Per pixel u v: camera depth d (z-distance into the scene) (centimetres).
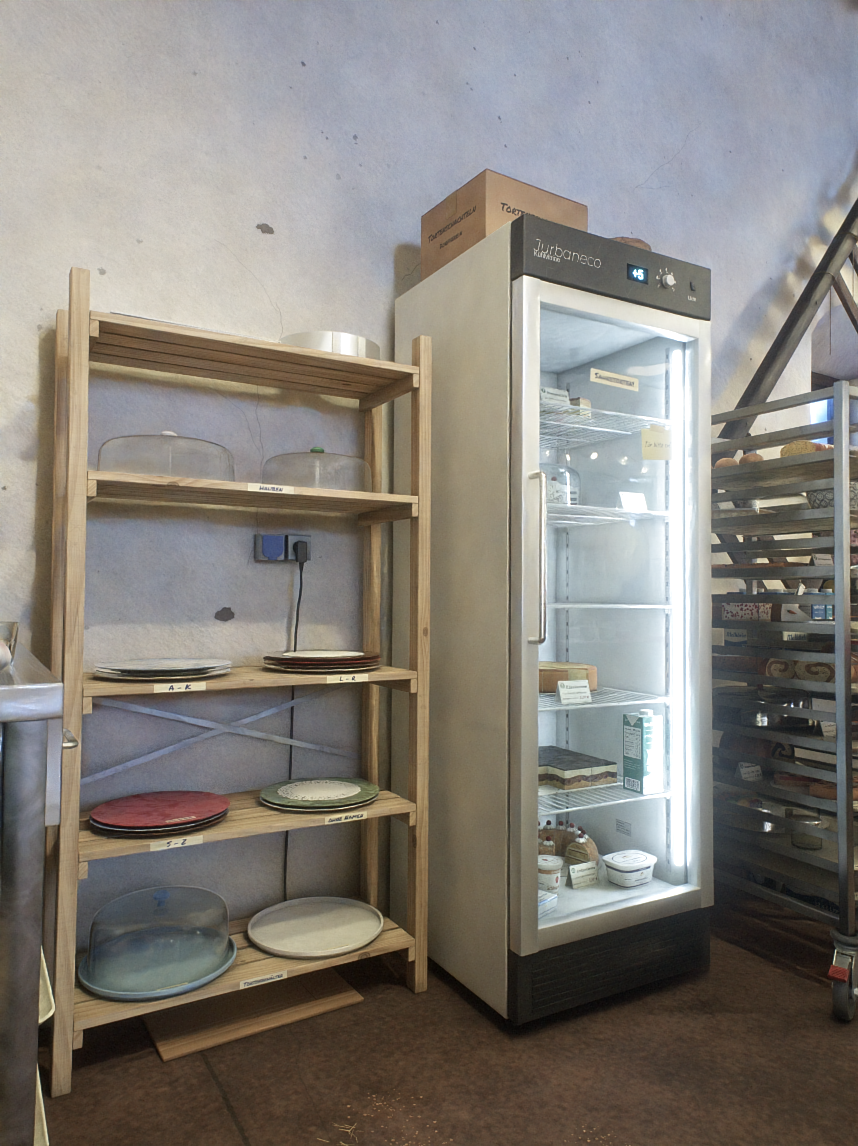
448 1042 172.6
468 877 189.2
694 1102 153.6
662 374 197.9
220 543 206.9
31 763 86.2
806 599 200.7
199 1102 152.5
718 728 223.1
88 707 158.3
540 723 245.8
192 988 167.3
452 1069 163.0
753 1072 163.5
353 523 225.9
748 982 200.8
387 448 231.8
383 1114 149.1
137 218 198.4
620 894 200.1
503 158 254.9
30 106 187.4
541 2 265.2
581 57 272.9
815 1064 166.7
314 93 222.8
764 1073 163.2
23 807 85.7
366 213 230.0
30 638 184.5
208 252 207.0
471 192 201.0
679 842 204.2
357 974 202.7
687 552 204.4
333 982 196.7
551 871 177.3
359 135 229.4
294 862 214.7
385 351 232.1
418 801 194.6
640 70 286.3
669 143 292.3
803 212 330.6
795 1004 190.6
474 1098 153.9
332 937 192.0
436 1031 176.9
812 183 334.4
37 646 185.2
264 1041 172.7
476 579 188.8
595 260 186.2
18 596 183.5
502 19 257.1
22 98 186.6
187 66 205.7
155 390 199.7
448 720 198.5
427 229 218.0
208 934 193.3
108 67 196.2
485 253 188.5
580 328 209.2
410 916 195.9
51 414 187.6
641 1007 188.0
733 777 218.5
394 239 234.4
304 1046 170.9
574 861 220.2
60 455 181.7
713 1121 148.3
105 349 180.1
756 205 316.4
